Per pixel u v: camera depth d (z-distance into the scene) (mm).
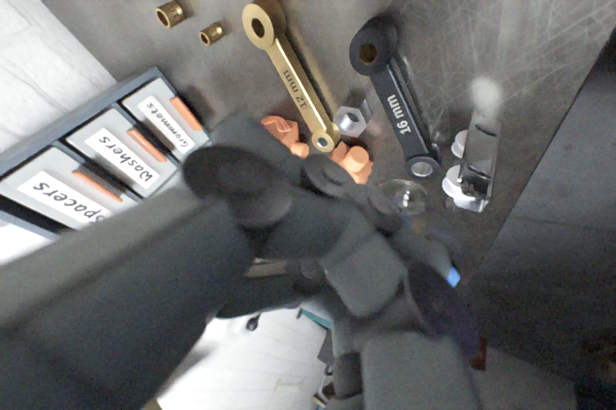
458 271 350
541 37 119
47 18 306
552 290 1508
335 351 73
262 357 884
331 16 156
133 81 274
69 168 263
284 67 187
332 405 61
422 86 165
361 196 51
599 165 820
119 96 265
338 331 74
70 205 246
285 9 166
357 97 196
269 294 65
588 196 923
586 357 1790
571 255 1203
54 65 318
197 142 401
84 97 349
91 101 300
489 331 2636
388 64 150
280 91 230
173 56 262
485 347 2870
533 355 2594
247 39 201
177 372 576
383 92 165
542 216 1096
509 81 140
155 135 425
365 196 52
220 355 692
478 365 2747
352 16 151
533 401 2630
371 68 153
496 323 2361
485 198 129
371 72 155
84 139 346
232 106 285
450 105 166
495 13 120
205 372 654
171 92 312
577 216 1014
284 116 256
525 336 2284
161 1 211
